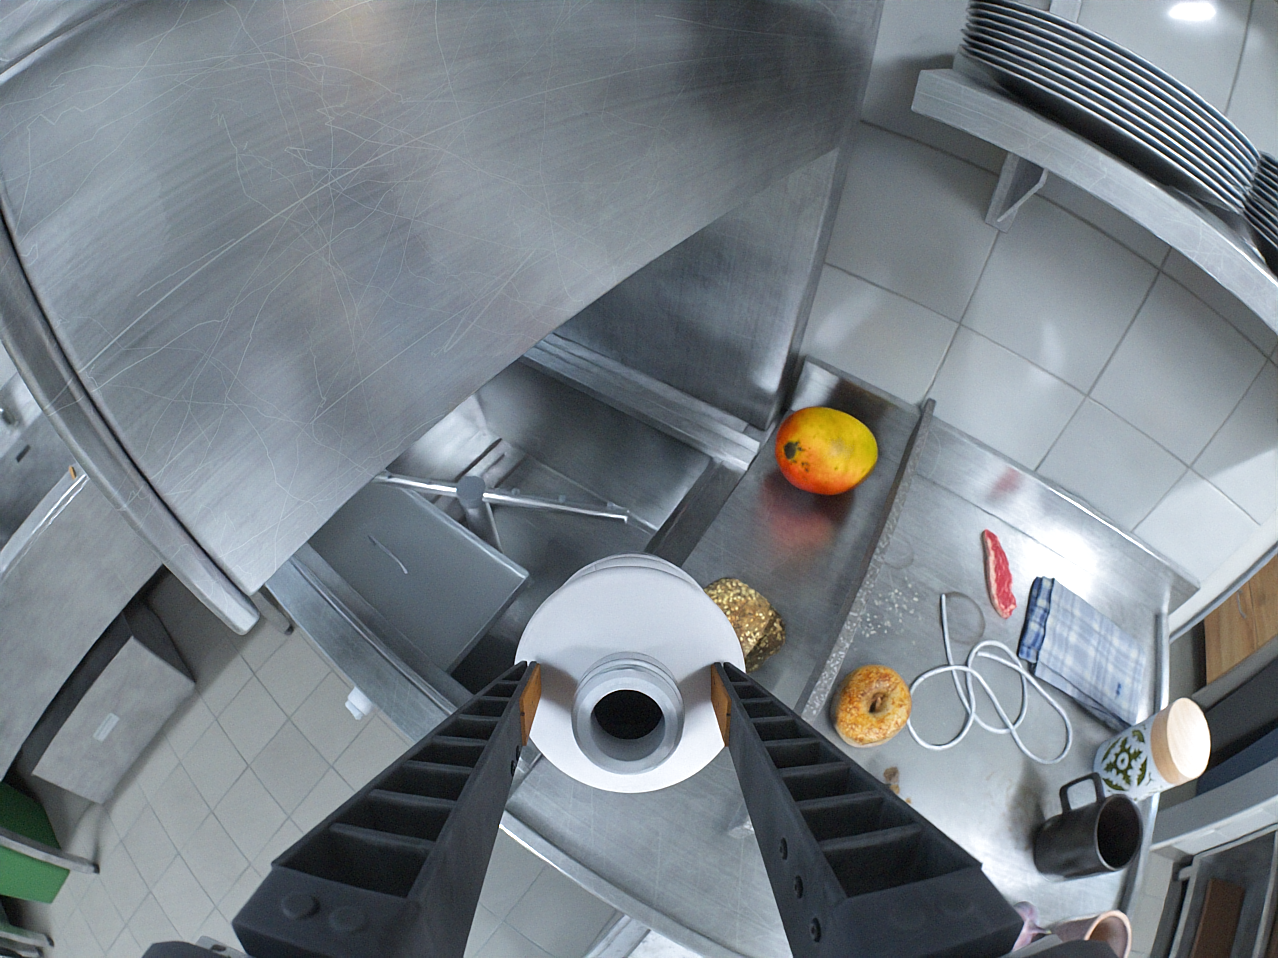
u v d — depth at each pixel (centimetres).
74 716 78.7
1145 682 55.9
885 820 7.3
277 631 140.2
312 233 10.9
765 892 43.0
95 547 71.0
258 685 128.5
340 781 116.2
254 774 111.8
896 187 55.6
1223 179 16.9
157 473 9.5
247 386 11.2
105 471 8.1
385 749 124.0
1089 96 20.0
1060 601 63.6
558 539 102.5
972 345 62.9
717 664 14.6
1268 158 16.3
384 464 17.1
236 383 10.8
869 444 68.3
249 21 6.2
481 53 11.9
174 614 136.8
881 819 7.4
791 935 6.3
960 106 25.2
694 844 46.1
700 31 19.4
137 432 8.6
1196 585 55.3
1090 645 58.9
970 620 62.9
